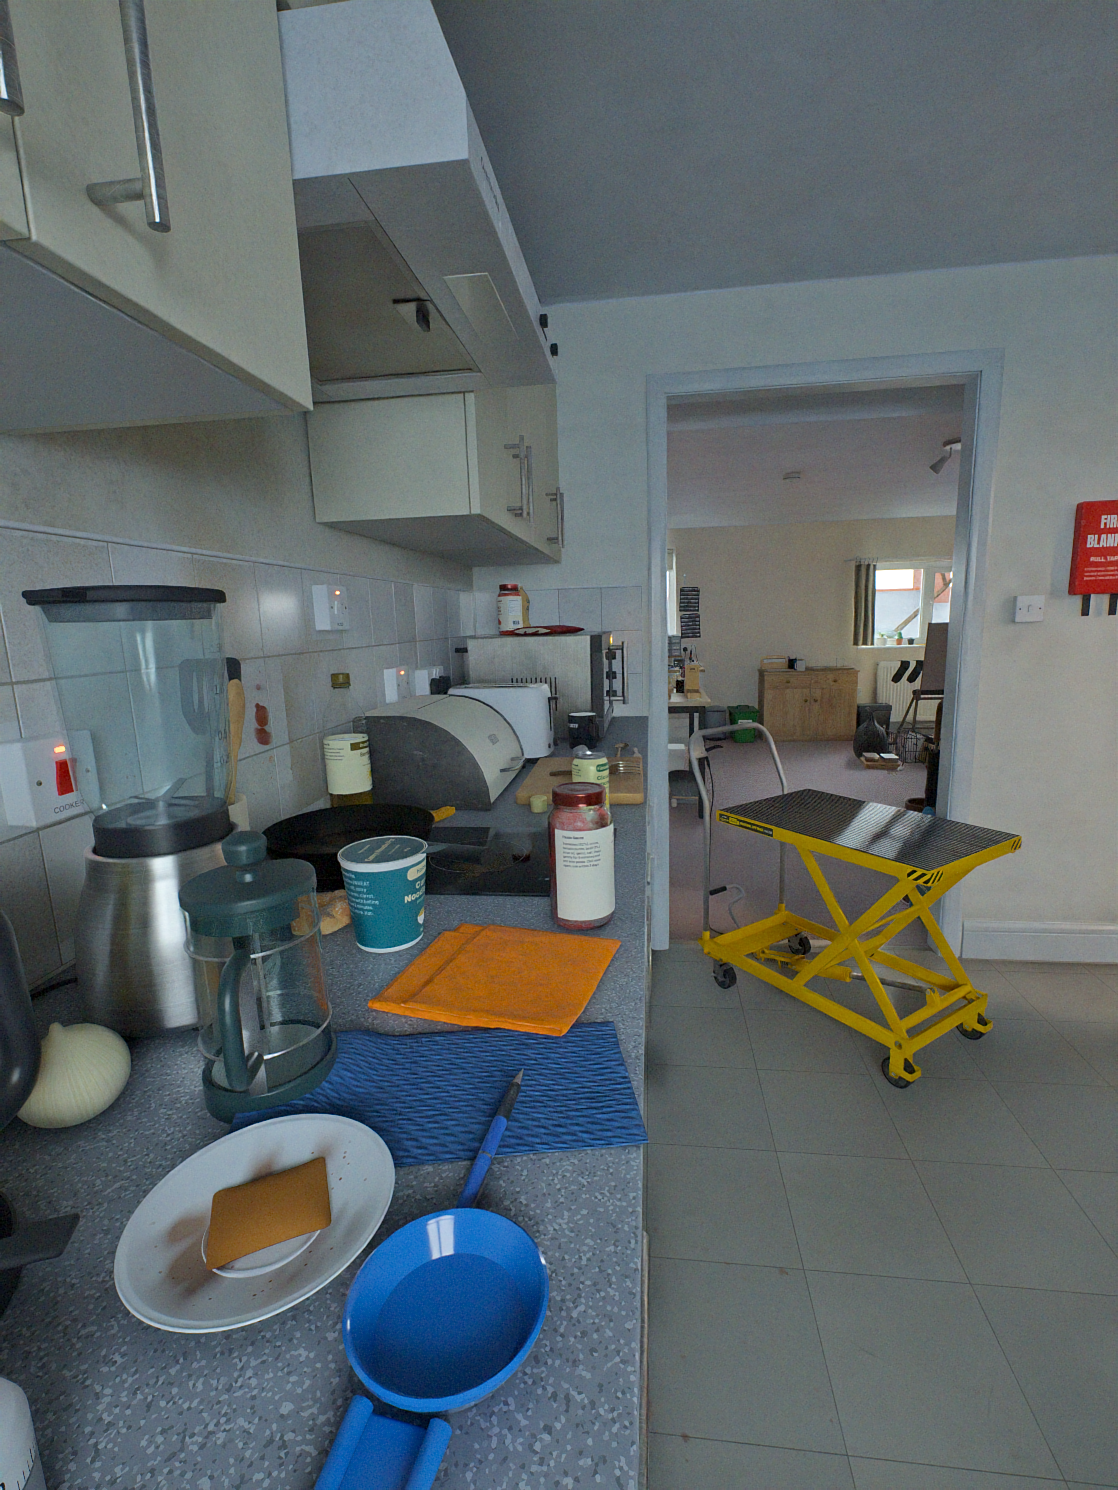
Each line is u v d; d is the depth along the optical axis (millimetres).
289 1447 301
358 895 737
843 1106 1780
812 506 5814
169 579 912
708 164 1607
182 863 600
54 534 739
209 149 490
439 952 742
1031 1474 1015
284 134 592
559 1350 338
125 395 578
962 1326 1227
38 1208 432
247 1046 487
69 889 752
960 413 2839
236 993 438
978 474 2220
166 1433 308
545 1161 456
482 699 1711
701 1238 1416
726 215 1815
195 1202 418
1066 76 1374
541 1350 338
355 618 1487
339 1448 286
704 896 2380
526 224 1826
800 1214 1465
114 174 403
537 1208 420
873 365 2197
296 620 1239
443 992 653
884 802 4574
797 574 6890
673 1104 1808
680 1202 1505
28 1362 340
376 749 1312
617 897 883
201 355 503
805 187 1706
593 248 1955
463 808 1312
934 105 1442
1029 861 2435
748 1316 1256
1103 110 1472
